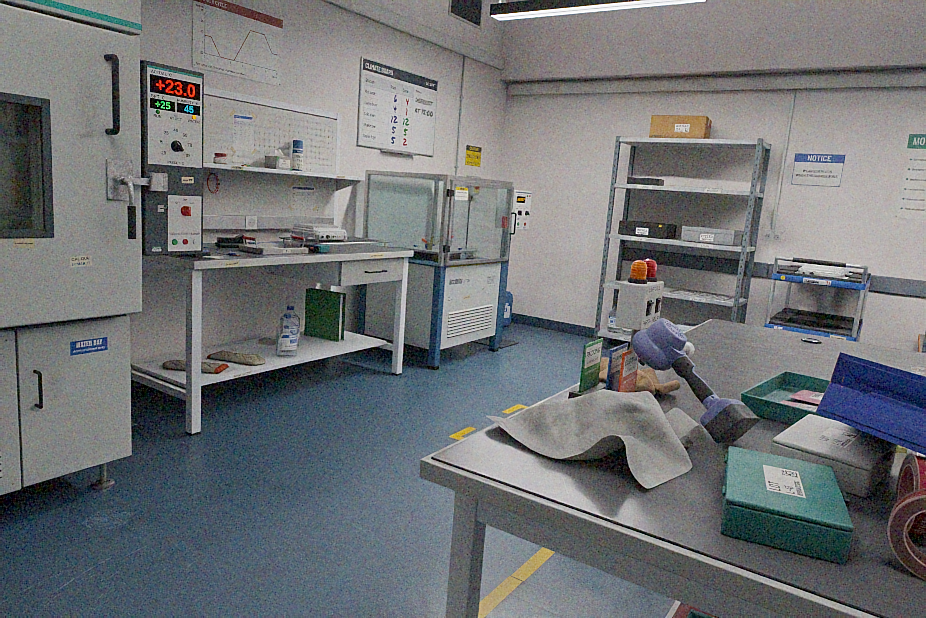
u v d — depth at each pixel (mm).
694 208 5455
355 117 4689
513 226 5227
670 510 865
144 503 2455
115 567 2050
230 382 3967
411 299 4636
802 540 773
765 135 5101
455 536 1007
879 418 872
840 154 4831
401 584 2075
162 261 3083
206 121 3640
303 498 2588
